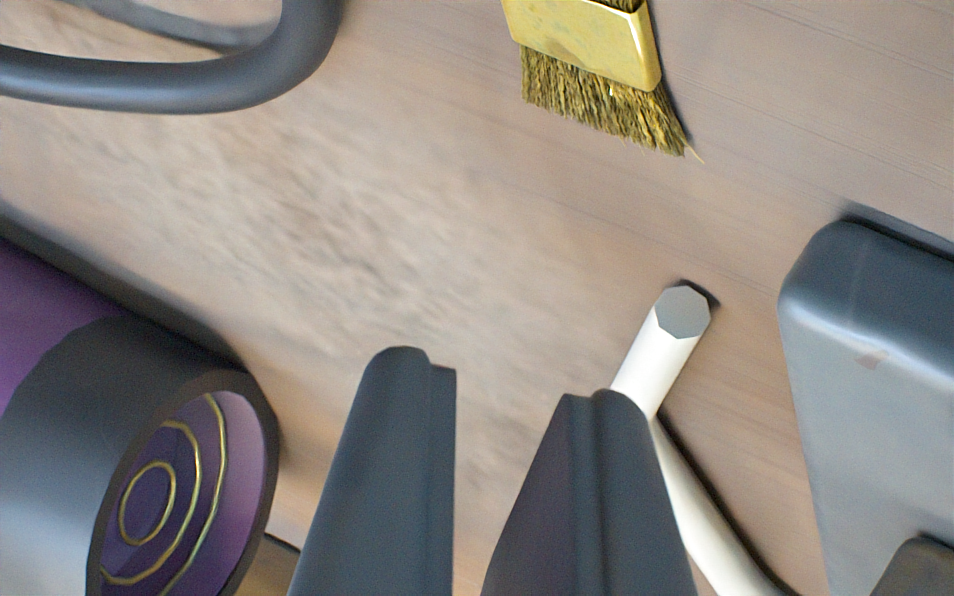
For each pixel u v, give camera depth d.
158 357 0.380
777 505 0.302
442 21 0.248
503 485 0.361
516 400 0.327
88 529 0.363
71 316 0.386
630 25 0.220
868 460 0.240
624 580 0.074
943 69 0.200
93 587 0.368
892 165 0.218
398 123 0.276
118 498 0.404
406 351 0.080
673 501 0.304
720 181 0.240
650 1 0.220
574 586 0.075
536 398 0.322
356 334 0.344
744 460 0.296
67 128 0.347
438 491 0.076
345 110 0.282
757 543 0.317
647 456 0.079
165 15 0.290
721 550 0.312
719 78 0.224
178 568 0.410
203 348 0.396
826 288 0.223
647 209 0.255
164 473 0.416
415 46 0.257
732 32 0.215
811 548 0.307
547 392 0.318
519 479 0.354
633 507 0.077
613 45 0.225
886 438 0.233
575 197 0.264
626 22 0.220
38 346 0.379
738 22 0.213
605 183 0.256
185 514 0.415
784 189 0.234
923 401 0.221
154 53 0.303
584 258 0.275
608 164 0.252
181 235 0.355
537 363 0.311
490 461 0.355
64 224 0.387
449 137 0.270
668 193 0.249
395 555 0.072
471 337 0.318
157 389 0.372
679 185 0.246
